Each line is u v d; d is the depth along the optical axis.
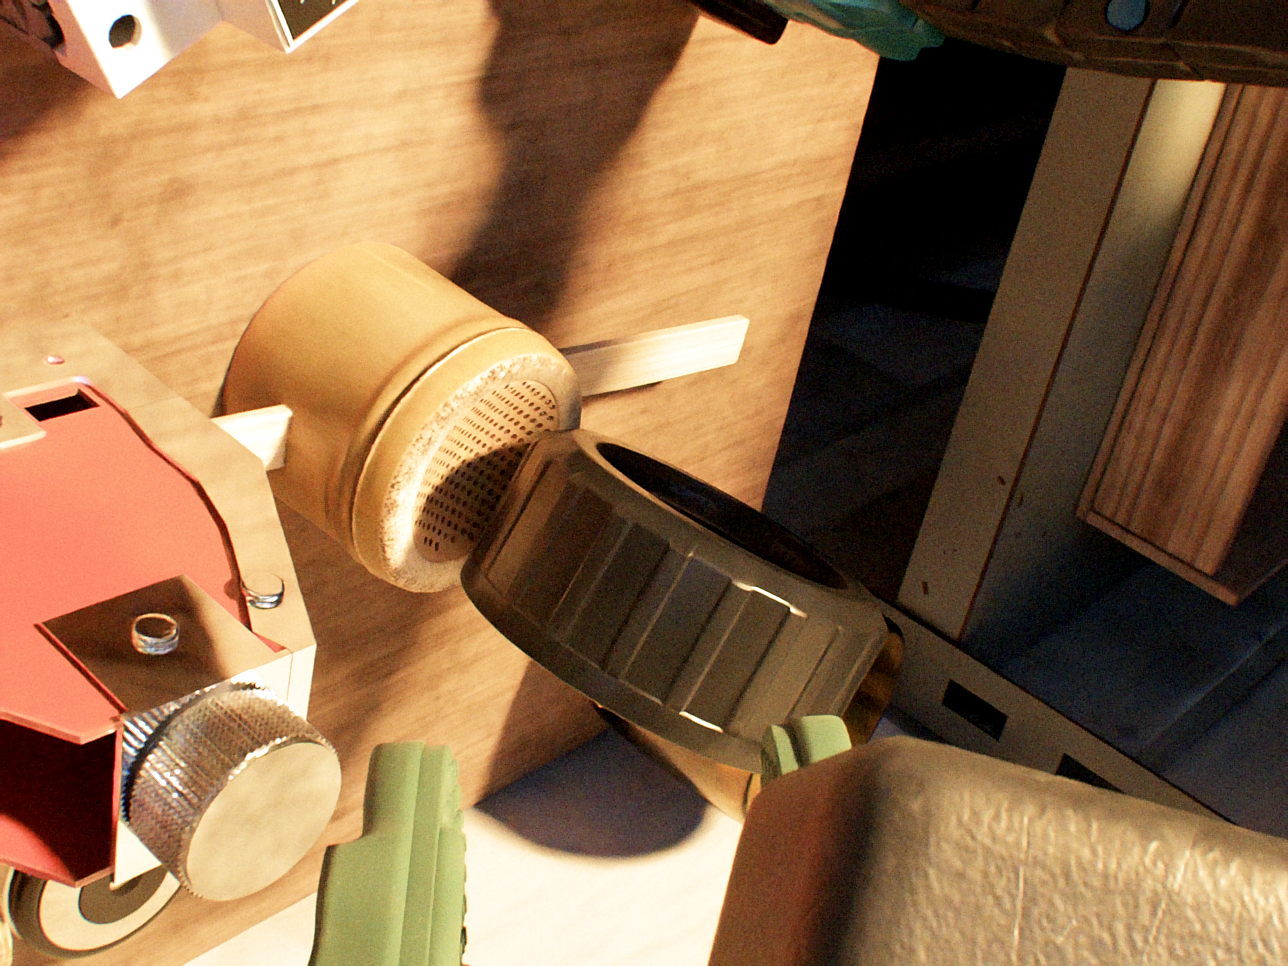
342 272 0.373
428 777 0.218
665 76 0.438
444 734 0.515
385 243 0.391
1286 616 0.747
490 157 0.403
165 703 0.239
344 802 0.492
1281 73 0.314
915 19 0.356
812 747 0.219
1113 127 0.510
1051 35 0.326
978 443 0.578
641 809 0.568
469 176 0.401
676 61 0.438
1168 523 0.604
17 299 0.322
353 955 0.186
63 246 0.324
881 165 0.871
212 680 0.245
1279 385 0.559
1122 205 0.522
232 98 0.337
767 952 0.070
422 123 0.381
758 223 0.505
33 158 0.309
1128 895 0.065
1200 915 0.065
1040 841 0.065
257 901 0.484
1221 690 0.691
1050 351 0.548
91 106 0.313
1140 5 0.312
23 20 0.267
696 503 0.398
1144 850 0.066
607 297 0.467
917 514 0.764
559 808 0.561
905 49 0.377
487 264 0.422
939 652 0.612
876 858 0.065
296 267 0.374
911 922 0.064
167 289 0.349
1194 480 0.592
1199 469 0.589
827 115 0.504
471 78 0.385
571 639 0.331
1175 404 0.588
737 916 0.079
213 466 0.295
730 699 0.331
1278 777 0.644
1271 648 0.725
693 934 0.524
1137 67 0.335
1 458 0.286
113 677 0.241
